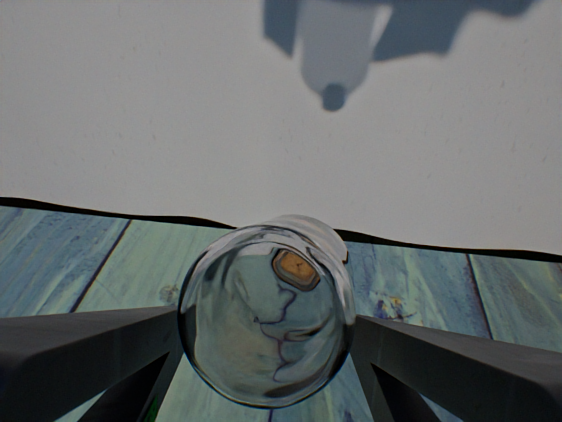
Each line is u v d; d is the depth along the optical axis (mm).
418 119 319
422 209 364
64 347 57
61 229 395
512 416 55
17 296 334
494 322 321
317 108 328
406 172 347
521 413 54
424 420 92
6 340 56
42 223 401
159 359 102
